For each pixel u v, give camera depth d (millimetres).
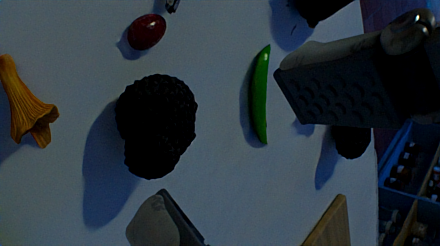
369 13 2235
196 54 228
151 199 73
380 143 2599
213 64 239
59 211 175
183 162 231
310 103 84
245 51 258
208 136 243
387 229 2148
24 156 159
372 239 493
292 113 306
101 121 188
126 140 183
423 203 2095
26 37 153
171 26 212
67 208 178
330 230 361
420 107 57
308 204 343
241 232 279
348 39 72
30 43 155
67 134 175
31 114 145
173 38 215
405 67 55
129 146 177
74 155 179
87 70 179
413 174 2513
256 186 284
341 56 67
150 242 59
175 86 183
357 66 62
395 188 2427
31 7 153
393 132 2788
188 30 222
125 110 177
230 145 259
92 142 186
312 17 276
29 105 147
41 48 160
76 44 173
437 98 55
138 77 201
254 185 282
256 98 257
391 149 2692
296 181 323
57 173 173
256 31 264
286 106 299
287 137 305
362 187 433
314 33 316
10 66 141
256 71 256
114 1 185
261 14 265
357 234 446
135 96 175
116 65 191
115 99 193
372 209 472
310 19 277
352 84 66
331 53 71
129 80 197
